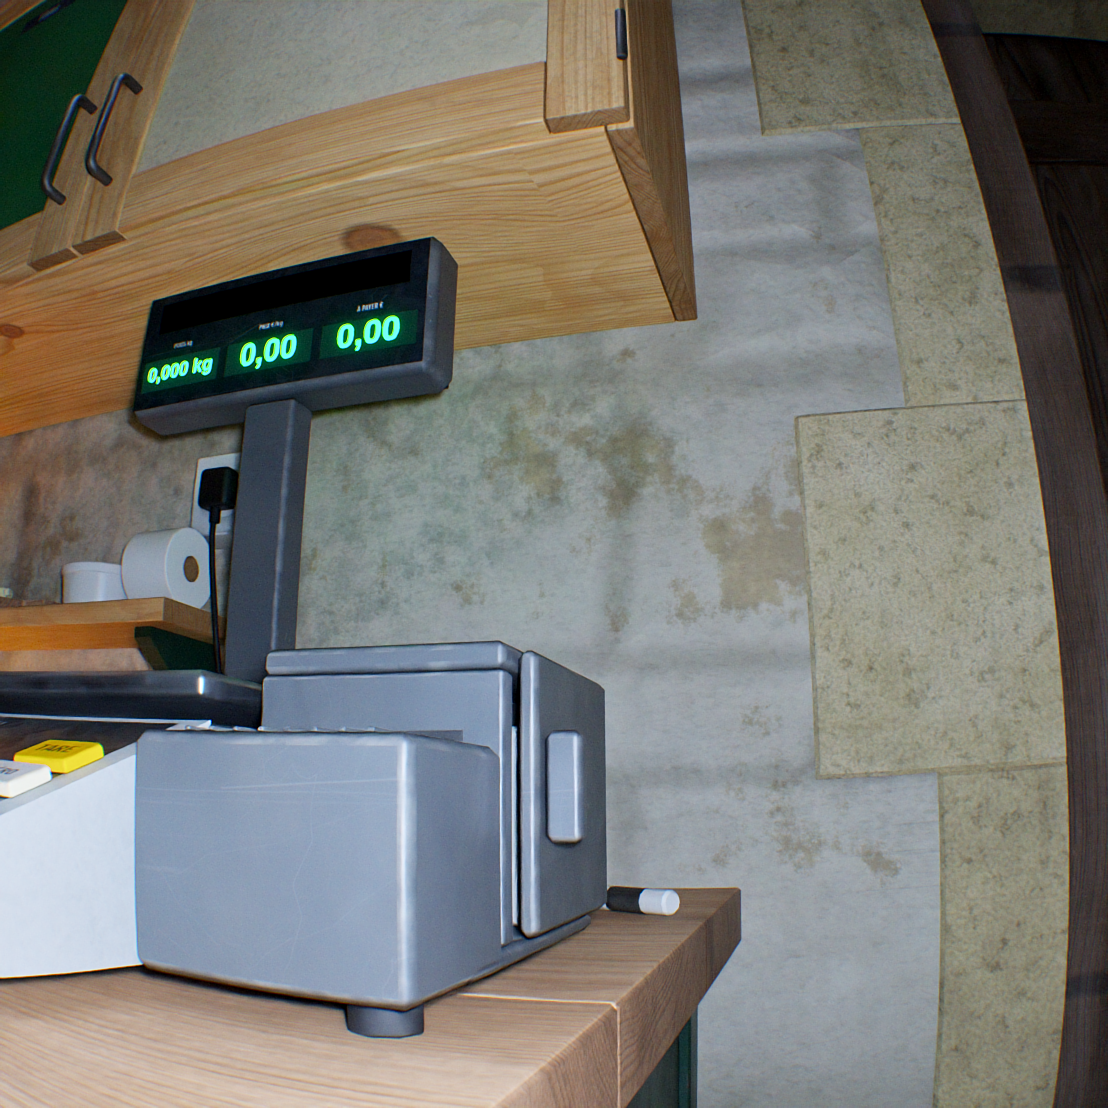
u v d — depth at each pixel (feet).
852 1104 2.247
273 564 2.053
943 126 2.836
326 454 3.141
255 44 2.348
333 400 2.190
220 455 3.022
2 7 3.061
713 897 2.141
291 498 2.114
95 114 2.458
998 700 2.397
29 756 0.847
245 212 2.245
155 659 2.749
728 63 3.132
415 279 2.110
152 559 2.754
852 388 2.750
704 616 2.702
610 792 2.642
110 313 2.680
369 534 3.021
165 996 0.880
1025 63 4.719
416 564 2.953
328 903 0.800
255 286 2.232
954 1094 2.153
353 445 3.123
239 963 0.807
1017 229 2.683
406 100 2.095
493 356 3.066
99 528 3.319
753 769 2.566
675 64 3.063
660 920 1.742
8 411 3.322
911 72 2.916
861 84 2.949
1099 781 2.264
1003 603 2.454
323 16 2.302
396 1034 0.808
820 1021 2.340
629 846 2.589
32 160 2.532
